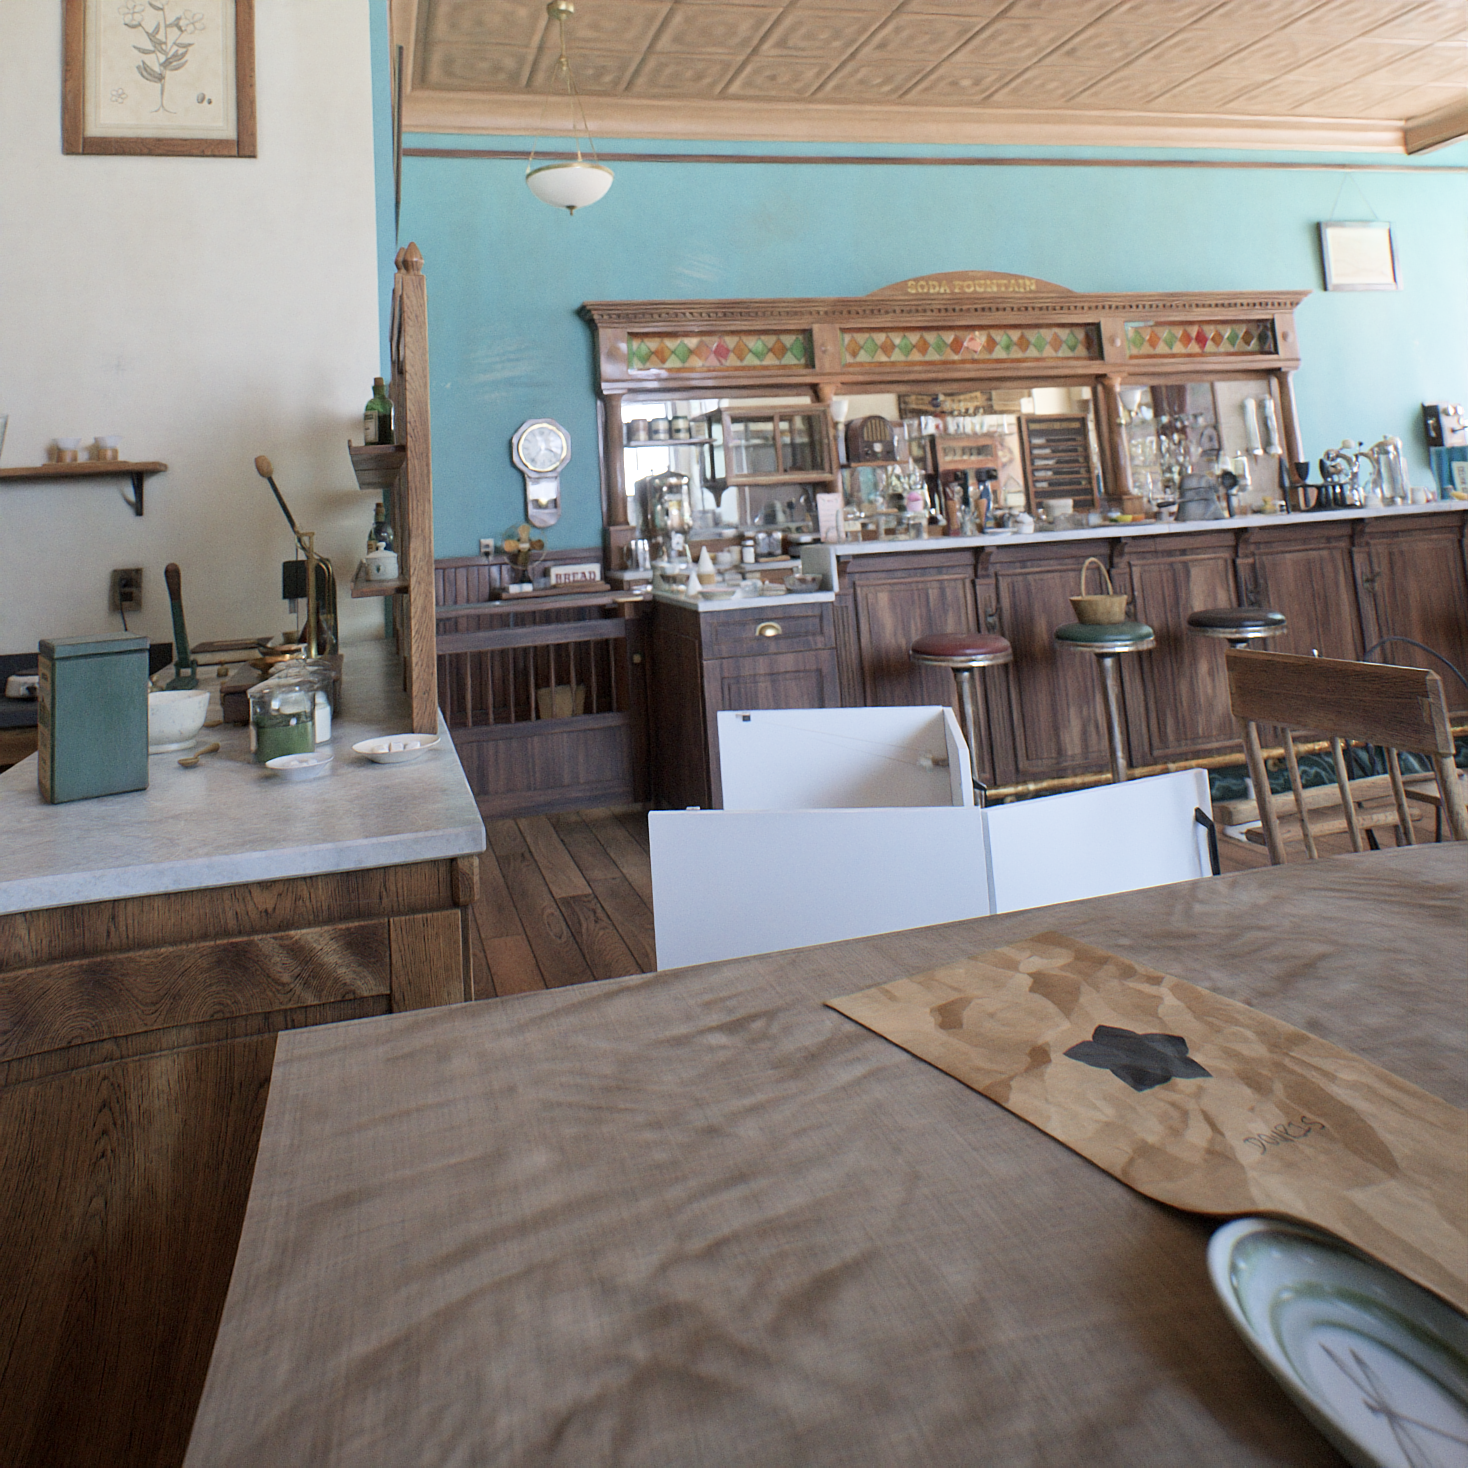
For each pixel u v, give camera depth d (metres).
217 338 3.517
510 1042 0.780
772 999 0.825
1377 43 6.962
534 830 4.648
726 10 5.917
